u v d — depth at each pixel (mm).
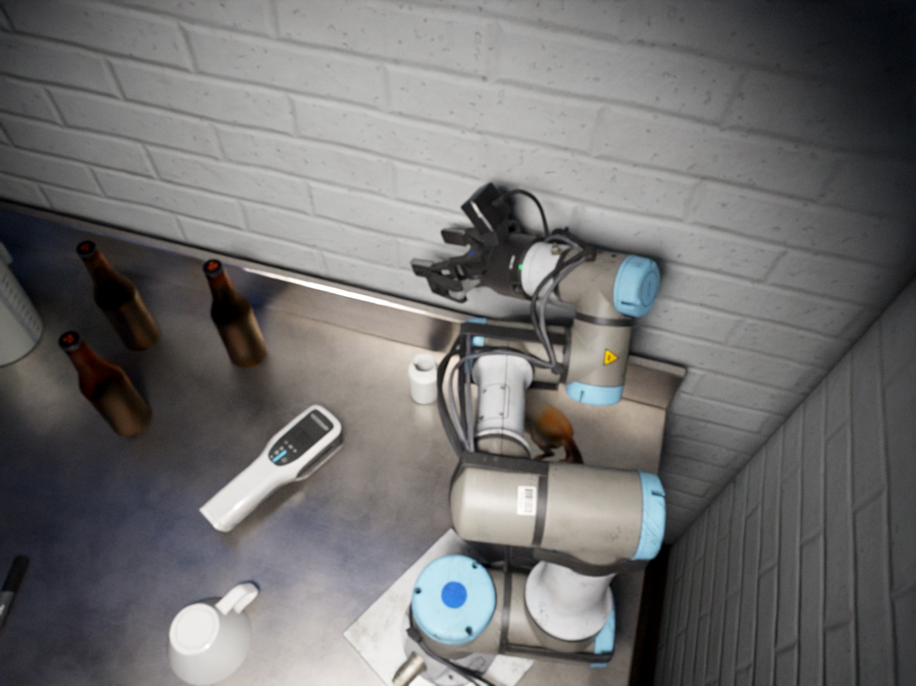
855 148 766
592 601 702
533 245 817
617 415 1134
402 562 1004
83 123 1086
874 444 867
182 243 1282
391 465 1081
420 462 1085
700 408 1255
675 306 1053
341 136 960
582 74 784
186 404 1129
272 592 979
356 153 978
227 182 1106
